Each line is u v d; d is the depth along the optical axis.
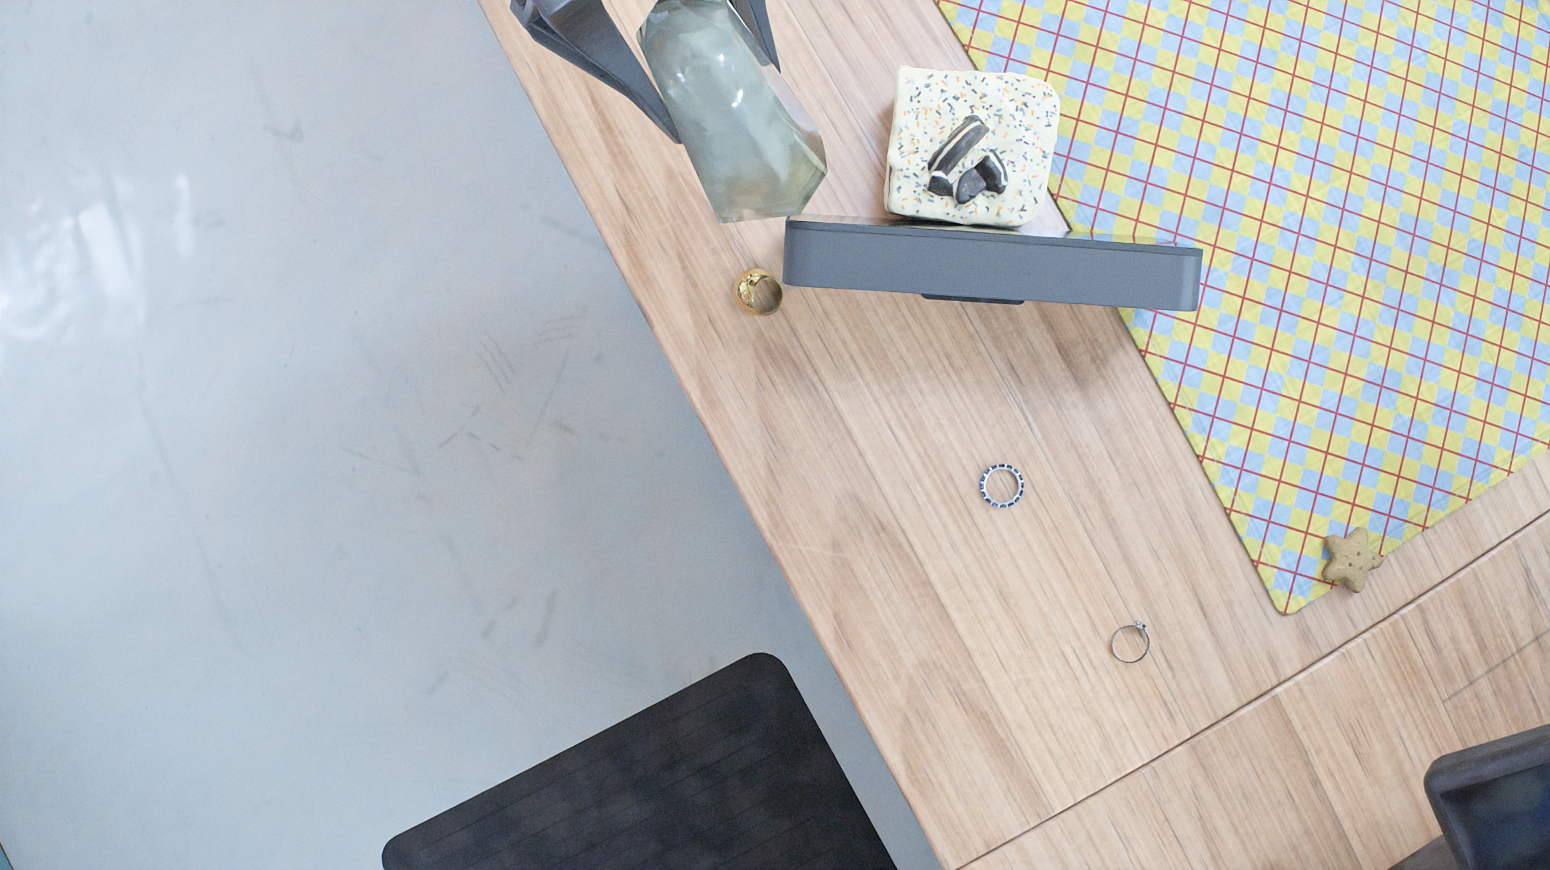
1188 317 0.660
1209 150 0.667
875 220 0.620
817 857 1.551
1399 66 0.671
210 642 1.583
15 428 1.604
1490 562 0.653
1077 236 0.597
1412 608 0.651
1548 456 0.657
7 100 1.640
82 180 1.630
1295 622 0.651
